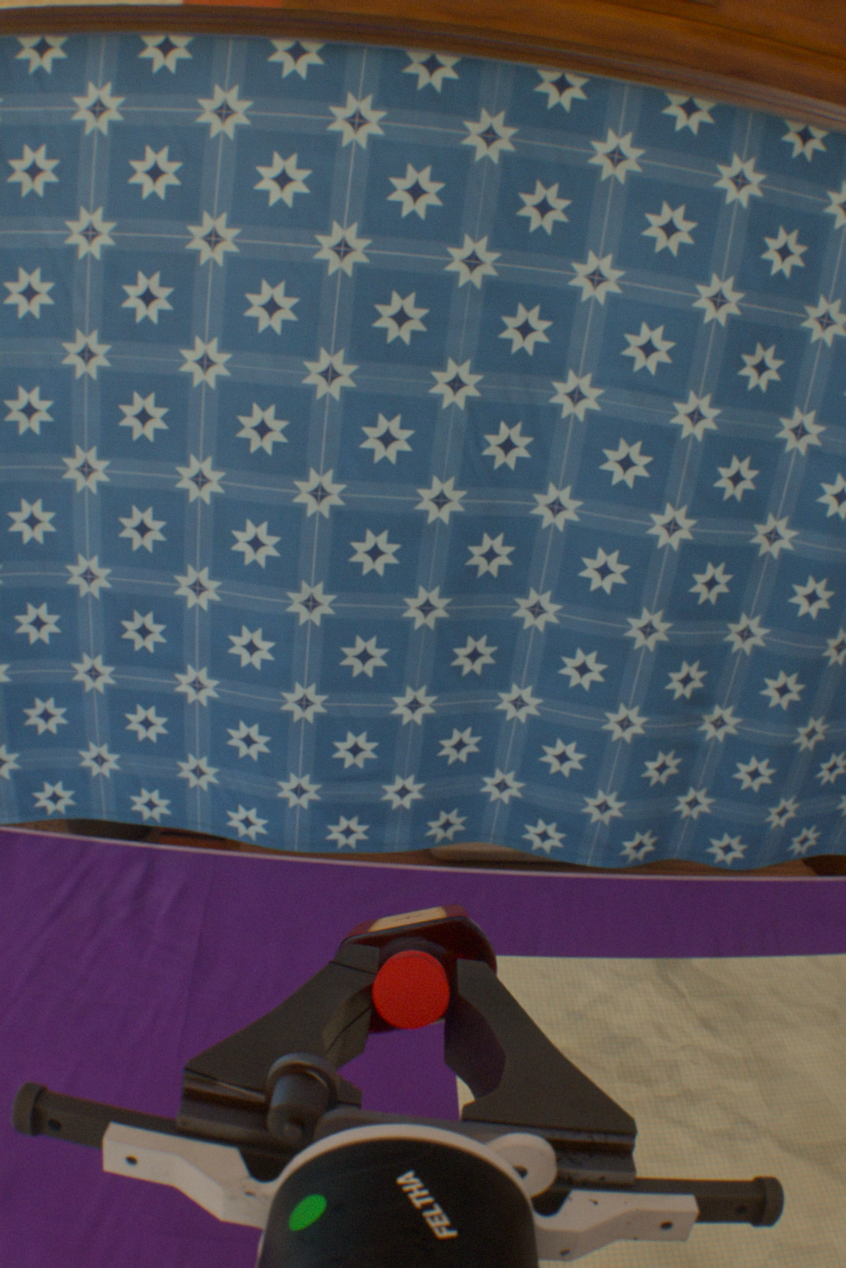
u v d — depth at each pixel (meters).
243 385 0.689
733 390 0.711
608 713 0.840
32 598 0.766
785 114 0.580
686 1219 0.189
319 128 0.604
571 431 0.735
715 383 0.708
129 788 0.865
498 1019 0.251
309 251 0.643
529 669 0.836
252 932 0.782
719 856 0.925
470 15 1.178
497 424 0.727
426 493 0.740
